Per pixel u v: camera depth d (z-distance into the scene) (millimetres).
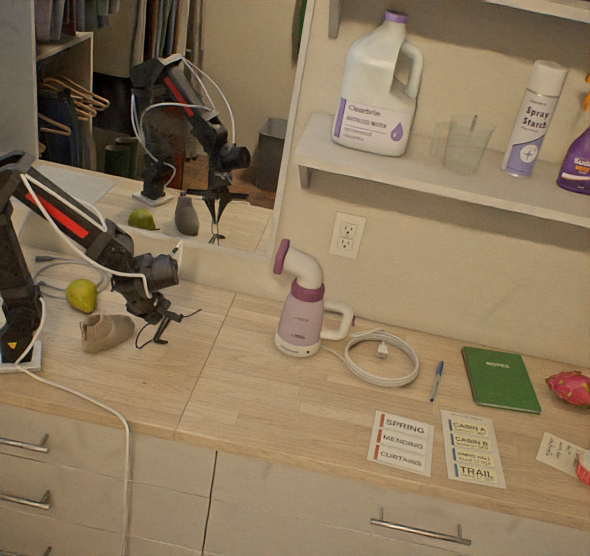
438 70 1444
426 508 1384
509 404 1555
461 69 1438
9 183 1161
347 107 1310
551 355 1761
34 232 1748
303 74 1479
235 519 1461
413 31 1412
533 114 1327
